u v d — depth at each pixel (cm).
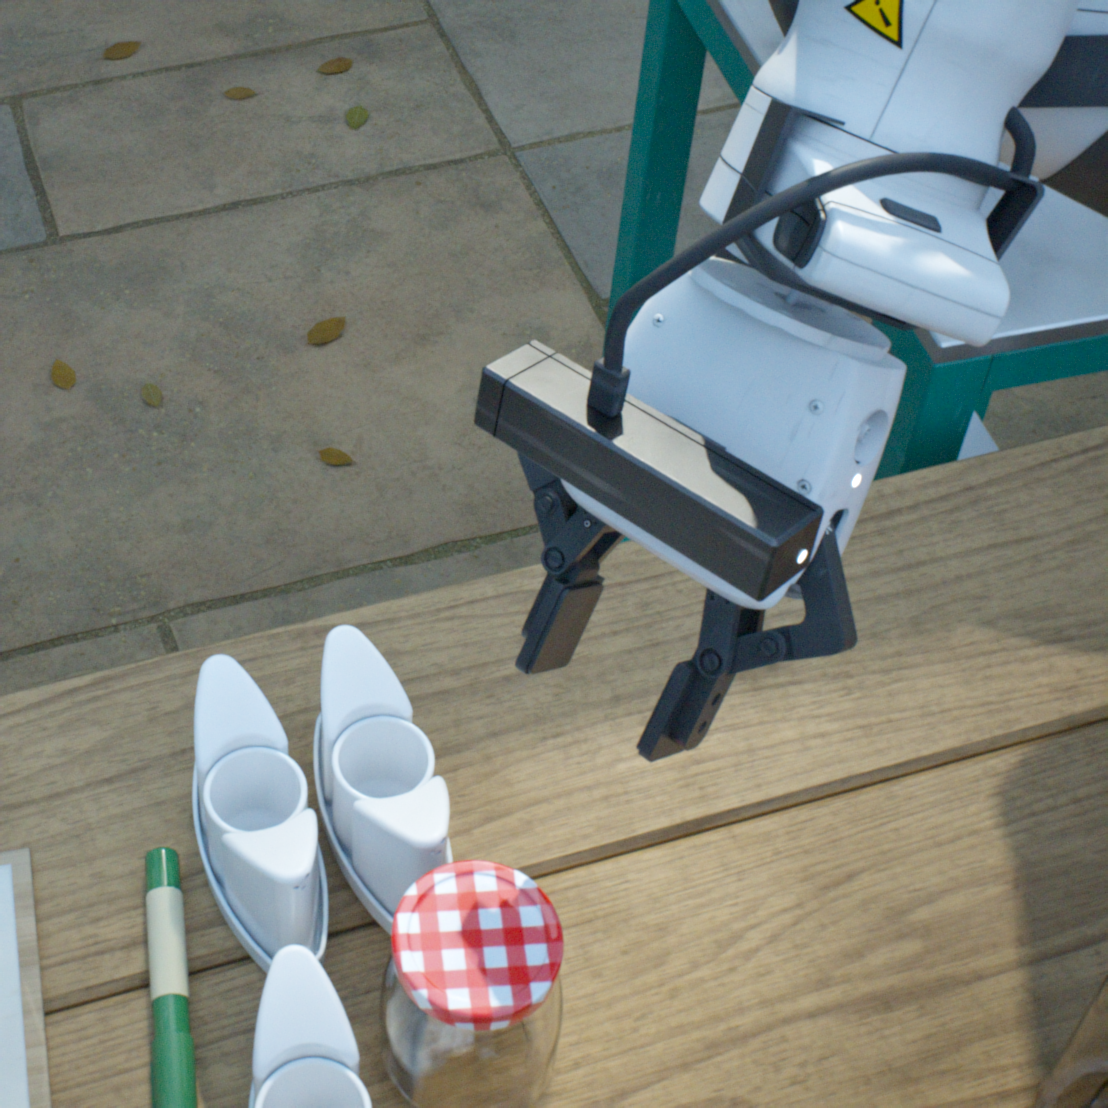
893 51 62.1
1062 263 110.8
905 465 113.4
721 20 129.9
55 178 245.5
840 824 88.3
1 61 263.0
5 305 228.9
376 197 242.2
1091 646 95.1
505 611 97.1
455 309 227.8
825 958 83.7
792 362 65.7
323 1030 74.2
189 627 195.4
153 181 244.9
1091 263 110.8
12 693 93.9
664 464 63.2
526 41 265.1
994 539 100.0
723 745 91.3
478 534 203.7
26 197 242.9
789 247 61.5
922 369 108.8
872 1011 81.9
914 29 61.6
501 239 236.3
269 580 199.5
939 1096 79.3
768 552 60.5
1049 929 84.5
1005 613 96.6
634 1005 82.2
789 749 91.1
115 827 88.6
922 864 86.8
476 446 212.4
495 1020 71.7
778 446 66.0
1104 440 104.8
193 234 237.7
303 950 75.1
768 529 60.8
